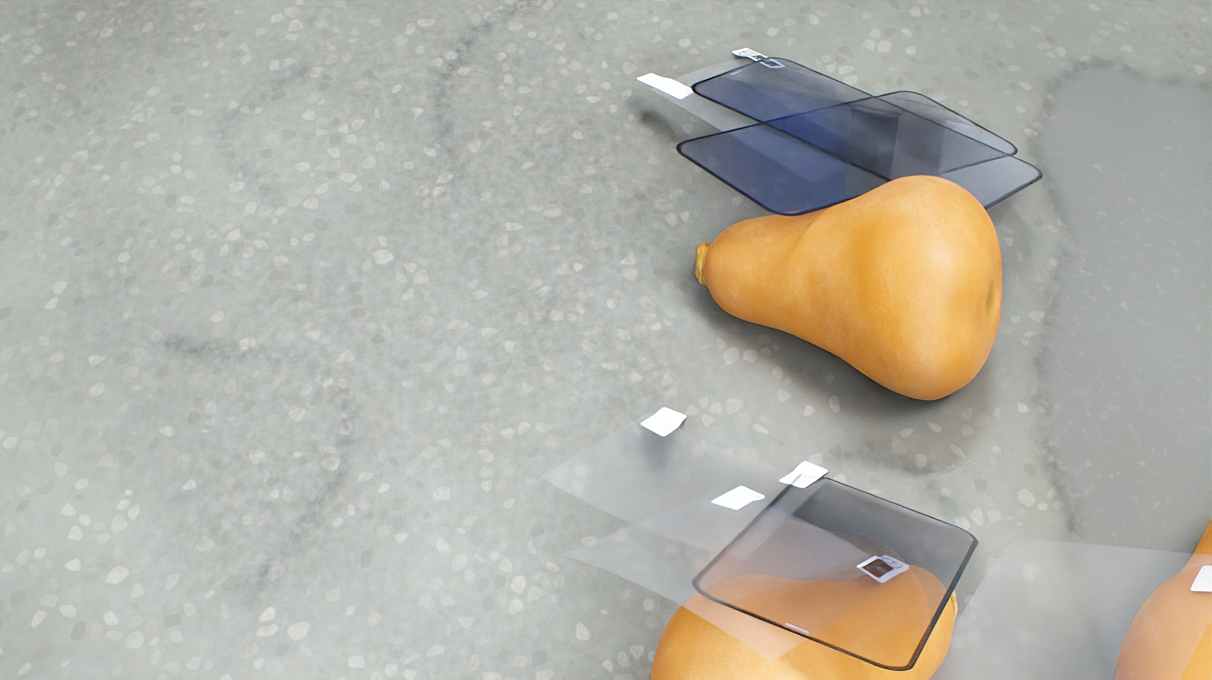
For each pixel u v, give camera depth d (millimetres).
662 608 595
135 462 633
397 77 765
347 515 618
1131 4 802
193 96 759
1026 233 706
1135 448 638
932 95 759
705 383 656
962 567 573
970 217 610
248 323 675
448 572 604
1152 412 648
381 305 681
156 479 628
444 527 615
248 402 651
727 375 659
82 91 763
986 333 623
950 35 785
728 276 655
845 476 629
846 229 623
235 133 744
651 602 596
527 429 643
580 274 691
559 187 721
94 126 748
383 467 632
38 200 720
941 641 559
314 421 645
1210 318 678
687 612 517
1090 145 740
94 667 579
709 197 718
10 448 637
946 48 779
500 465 632
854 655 482
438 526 616
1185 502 623
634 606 595
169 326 674
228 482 627
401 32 785
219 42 782
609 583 601
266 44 781
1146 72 771
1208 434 642
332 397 652
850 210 627
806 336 647
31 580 601
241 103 756
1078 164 733
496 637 588
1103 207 716
